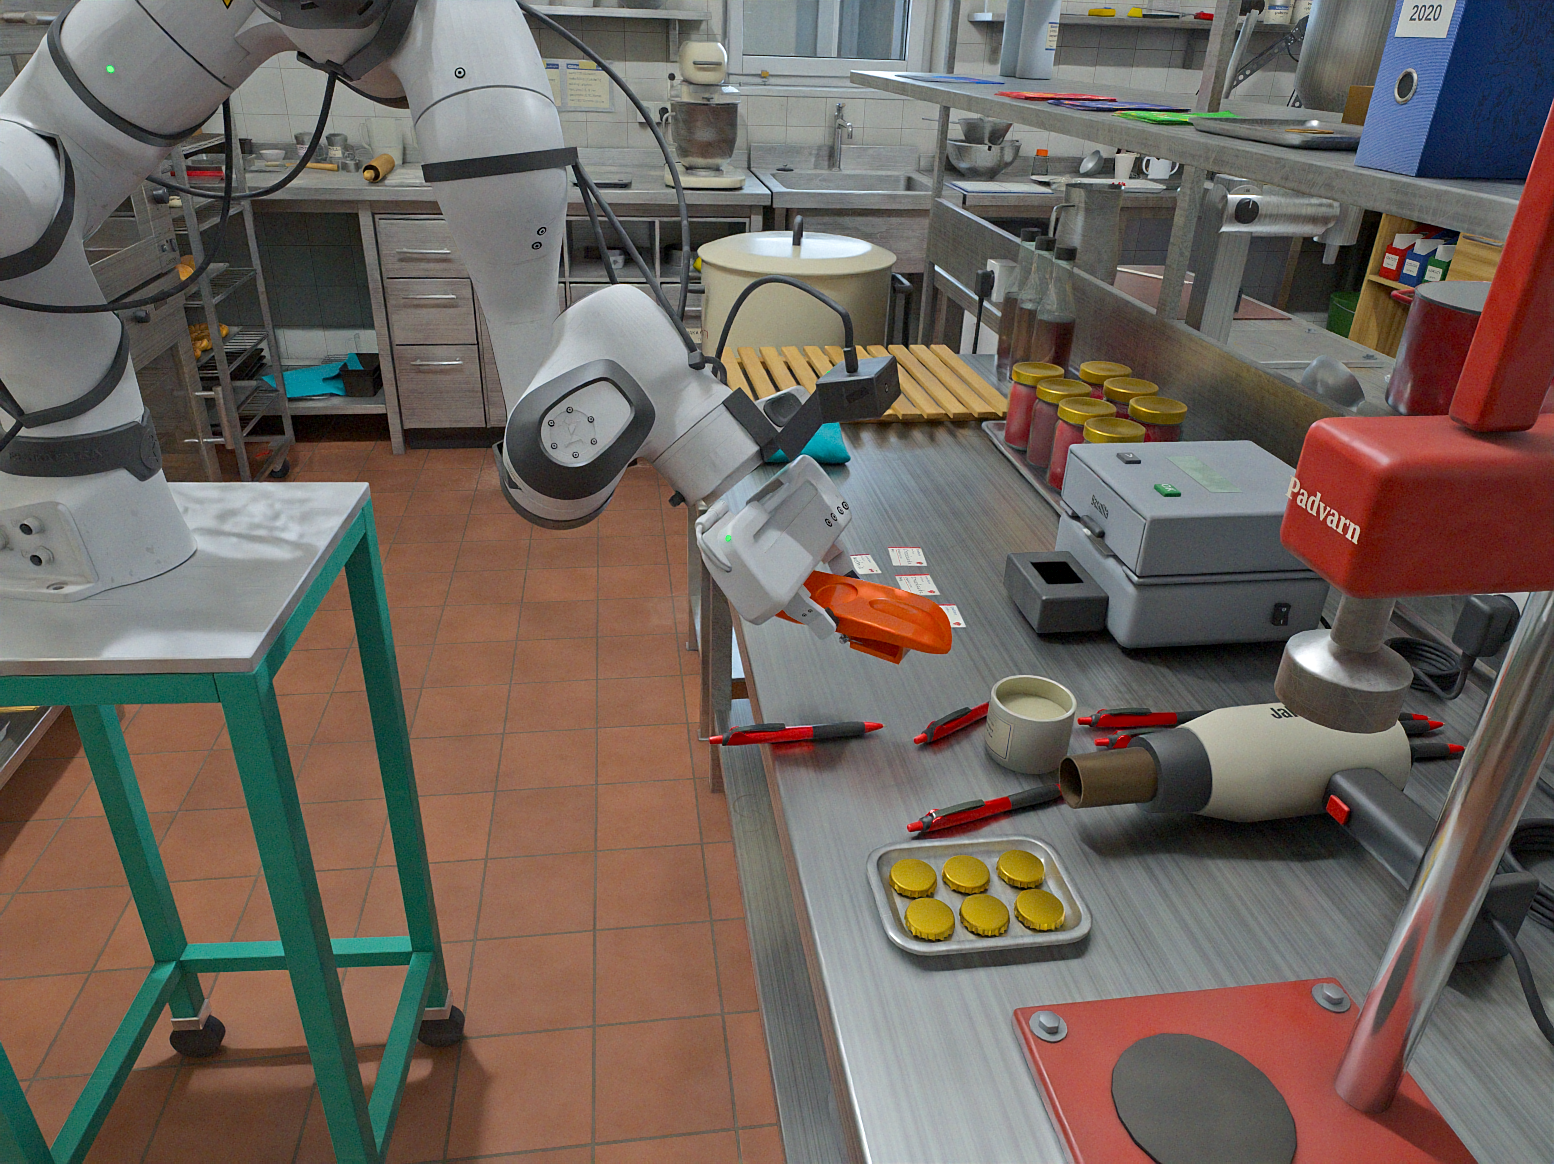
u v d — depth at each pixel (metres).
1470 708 0.916
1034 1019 0.592
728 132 3.459
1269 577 0.951
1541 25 0.696
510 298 0.885
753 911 1.609
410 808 1.396
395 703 1.321
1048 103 1.418
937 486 1.327
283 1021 1.646
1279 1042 0.585
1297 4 4.013
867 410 0.773
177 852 1.968
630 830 2.060
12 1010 1.648
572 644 2.669
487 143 0.782
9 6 1.937
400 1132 1.488
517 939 1.807
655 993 1.716
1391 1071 0.532
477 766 2.222
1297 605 0.970
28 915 1.821
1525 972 0.610
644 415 0.802
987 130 3.911
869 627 0.840
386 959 1.517
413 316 3.566
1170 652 0.984
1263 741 0.733
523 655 2.615
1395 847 0.679
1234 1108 0.545
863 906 0.686
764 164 4.105
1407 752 0.753
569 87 3.895
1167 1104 0.546
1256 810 0.738
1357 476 0.368
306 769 2.195
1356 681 0.404
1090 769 0.730
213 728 2.310
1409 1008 0.513
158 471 1.001
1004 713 0.802
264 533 1.089
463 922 1.837
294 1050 1.601
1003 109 1.458
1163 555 0.924
